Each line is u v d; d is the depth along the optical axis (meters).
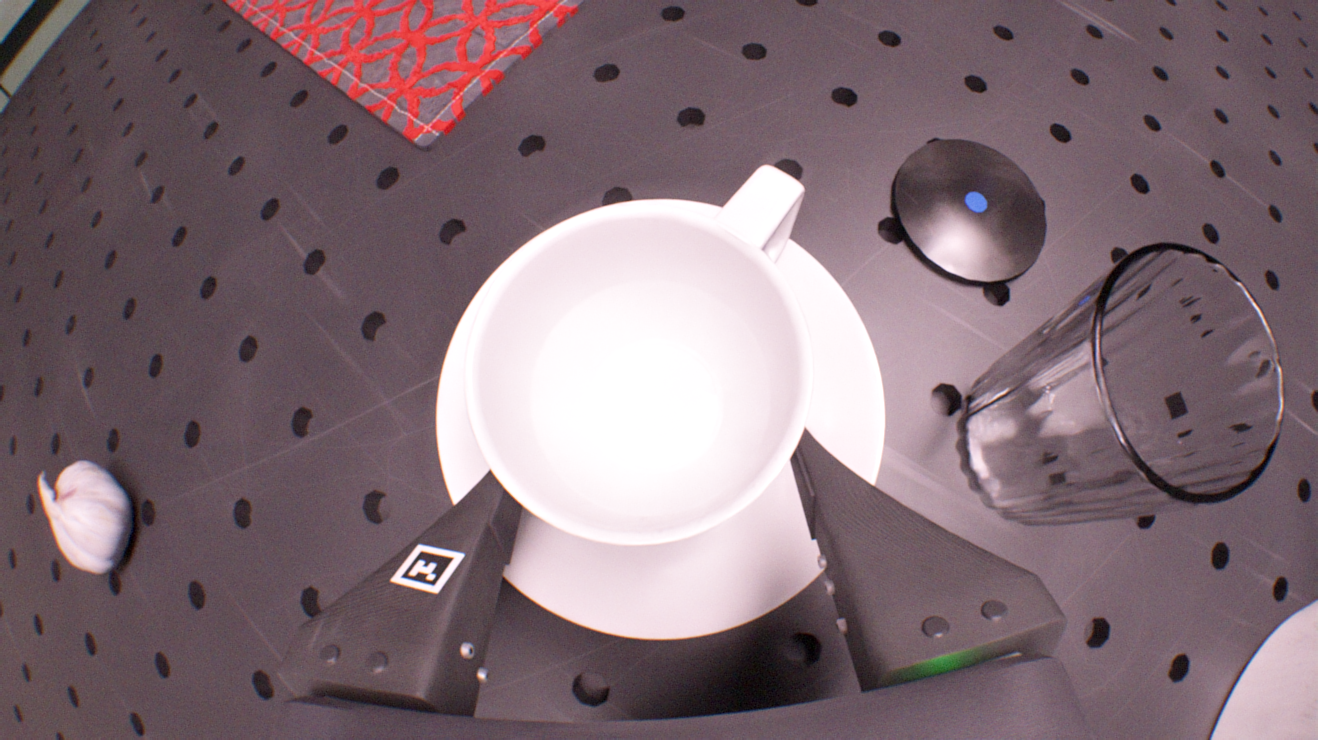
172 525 0.149
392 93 0.251
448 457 0.169
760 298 0.168
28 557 0.108
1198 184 0.272
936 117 0.271
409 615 0.086
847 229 0.240
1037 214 0.245
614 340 0.194
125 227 0.207
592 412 0.186
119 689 0.100
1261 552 0.183
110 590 0.123
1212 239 0.262
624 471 0.176
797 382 0.147
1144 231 0.253
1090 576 0.181
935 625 0.086
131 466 0.155
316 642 0.074
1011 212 0.242
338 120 0.247
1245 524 0.189
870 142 0.261
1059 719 0.060
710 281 0.183
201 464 0.165
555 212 0.233
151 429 0.165
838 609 0.108
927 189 0.244
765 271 0.158
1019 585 0.092
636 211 0.162
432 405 0.193
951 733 0.061
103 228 0.204
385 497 0.185
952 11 0.310
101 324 0.180
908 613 0.090
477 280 0.217
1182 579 0.179
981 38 0.302
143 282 0.195
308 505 0.168
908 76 0.282
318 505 0.169
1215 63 0.326
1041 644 0.085
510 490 0.125
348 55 0.262
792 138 0.258
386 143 0.243
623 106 0.260
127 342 0.180
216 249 0.209
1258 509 0.192
